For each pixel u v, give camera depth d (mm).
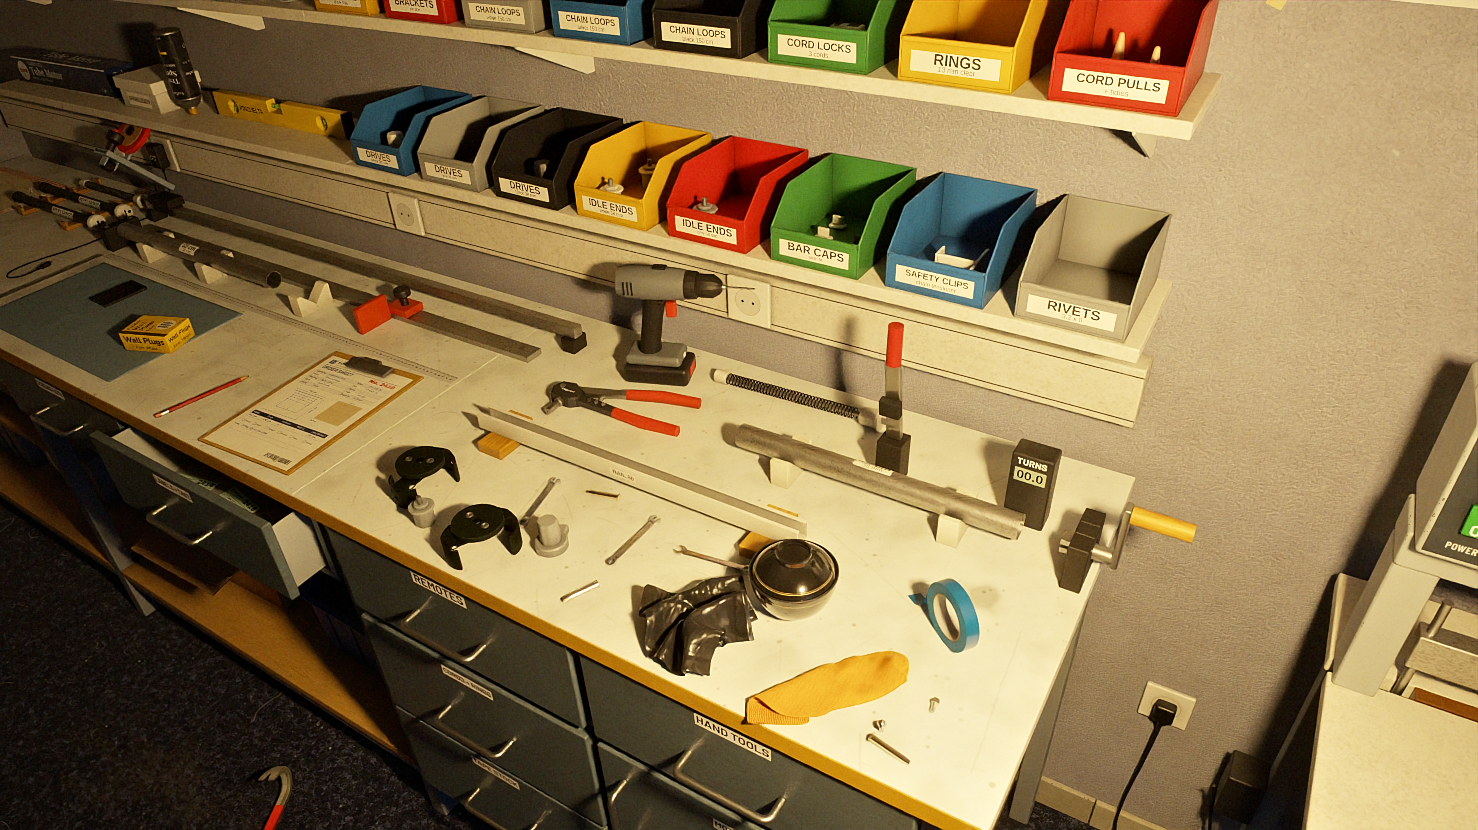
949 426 1566
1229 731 1628
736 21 1202
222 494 1778
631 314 1879
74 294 2085
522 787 1604
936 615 1191
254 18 1992
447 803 1986
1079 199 1279
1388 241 1119
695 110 1552
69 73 2281
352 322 1928
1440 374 1163
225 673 2330
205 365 1808
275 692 2278
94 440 1690
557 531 1329
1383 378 1202
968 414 1578
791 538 1305
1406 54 1016
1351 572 1360
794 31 1170
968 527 1363
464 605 1356
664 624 1201
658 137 1601
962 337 1449
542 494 1448
